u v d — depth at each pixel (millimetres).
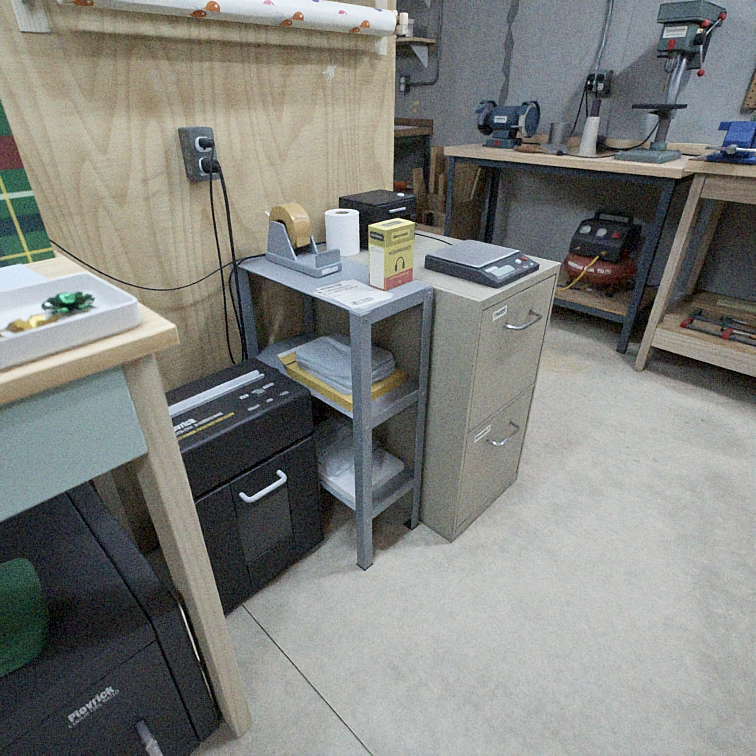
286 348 1364
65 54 836
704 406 1984
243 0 929
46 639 706
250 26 1040
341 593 1248
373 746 957
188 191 1072
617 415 1929
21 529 892
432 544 1382
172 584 1270
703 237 2304
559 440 1792
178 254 1107
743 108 2105
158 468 604
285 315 1398
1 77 789
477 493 1394
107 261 1004
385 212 1279
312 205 1327
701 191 1811
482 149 2510
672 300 2582
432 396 1211
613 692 1043
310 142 1251
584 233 2418
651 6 2193
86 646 705
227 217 1044
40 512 928
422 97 3171
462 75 2927
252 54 1064
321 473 1310
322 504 1515
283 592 1250
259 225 1231
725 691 1045
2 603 710
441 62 2990
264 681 1062
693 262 2450
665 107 1973
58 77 841
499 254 1164
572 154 2320
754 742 964
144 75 932
